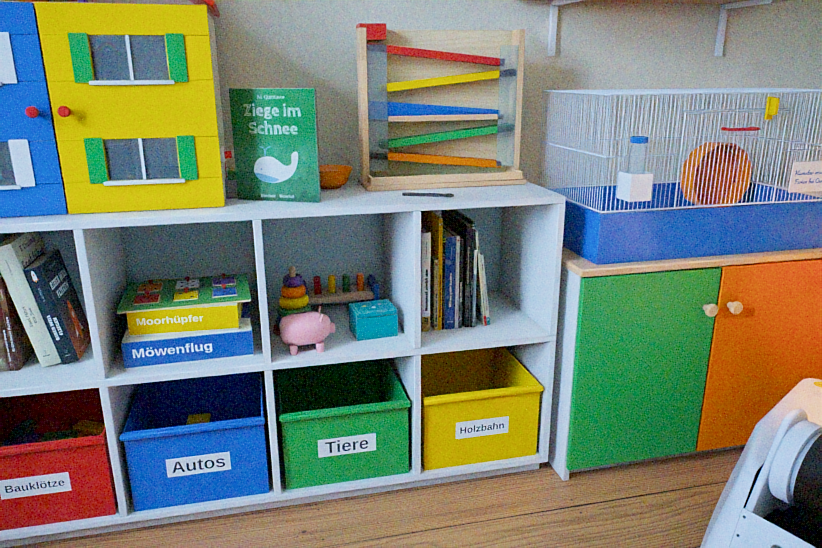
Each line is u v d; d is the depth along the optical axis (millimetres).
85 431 1770
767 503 1240
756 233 1716
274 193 1545
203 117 1416
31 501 1524
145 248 1763
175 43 1359
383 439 1692
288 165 1517
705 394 1799
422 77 1718
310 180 1515
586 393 1704
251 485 1643
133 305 1511
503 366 2009
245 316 1647
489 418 1747
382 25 1608
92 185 1405
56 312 1501
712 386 1794
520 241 1847
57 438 1684
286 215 1450
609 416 1743
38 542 1574
